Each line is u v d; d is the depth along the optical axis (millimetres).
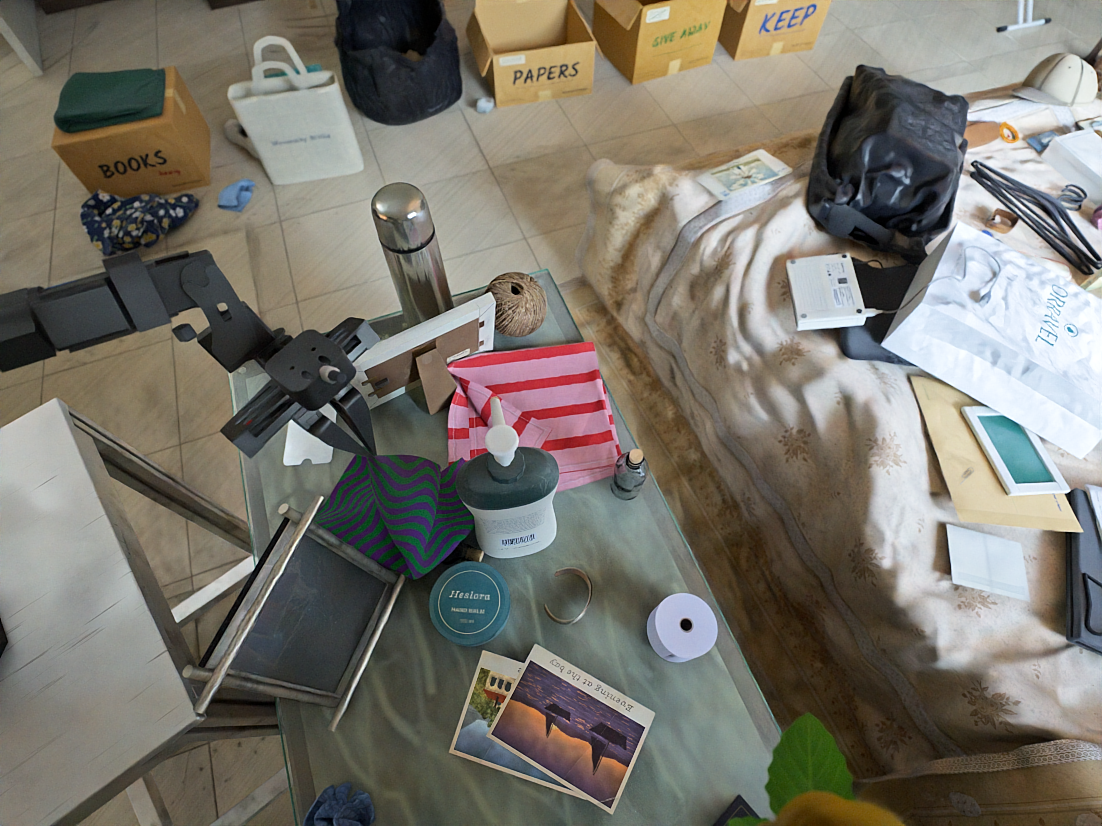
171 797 1179
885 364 1143
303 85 1804
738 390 1229
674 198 1349
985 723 855
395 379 713
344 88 2390
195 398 1652
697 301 1339
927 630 901
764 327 1174
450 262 1918
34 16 2651
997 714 835
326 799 521
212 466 1550
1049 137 1503
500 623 596
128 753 527
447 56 2142
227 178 2111
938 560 956
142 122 1850
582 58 2240
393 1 2203
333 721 564
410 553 594
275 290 1851
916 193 1203
